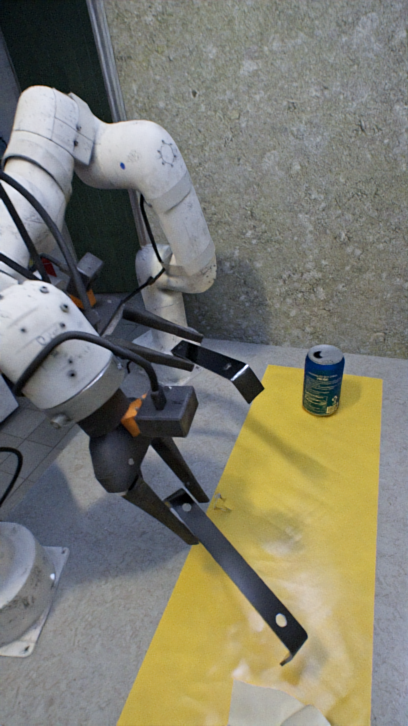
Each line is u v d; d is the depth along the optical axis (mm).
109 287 3240
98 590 466
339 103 542
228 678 376
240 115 601
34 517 567
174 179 483
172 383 783
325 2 485
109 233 2918
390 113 526
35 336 253
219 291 822
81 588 471
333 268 692
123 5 573
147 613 436
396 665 366
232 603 431
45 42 2236
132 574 476
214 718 353
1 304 250
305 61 529
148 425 292
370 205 605
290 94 558
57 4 2109
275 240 703
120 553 501
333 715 343
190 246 553
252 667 381
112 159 475
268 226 692
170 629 419
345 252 666
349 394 685
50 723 368
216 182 681
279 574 450
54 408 281
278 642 395
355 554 456
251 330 852
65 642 424
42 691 390
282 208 663
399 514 489
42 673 403
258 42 536
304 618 409
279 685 366
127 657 404
